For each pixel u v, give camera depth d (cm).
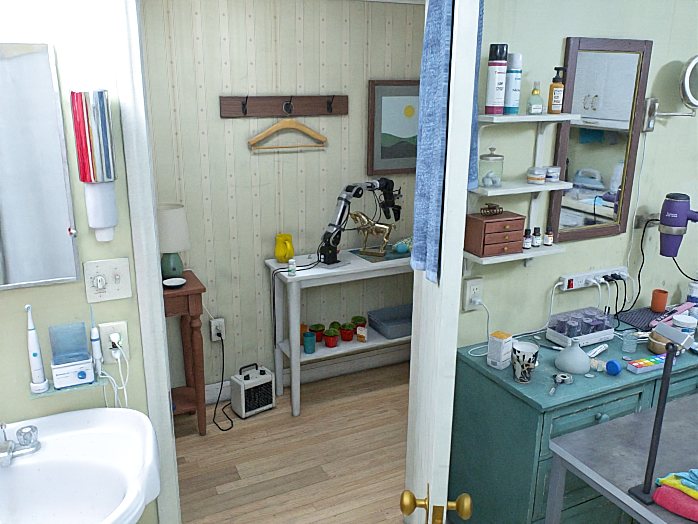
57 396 169.6
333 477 286.7
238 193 324.8
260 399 336.5
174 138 303.1
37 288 160.1
